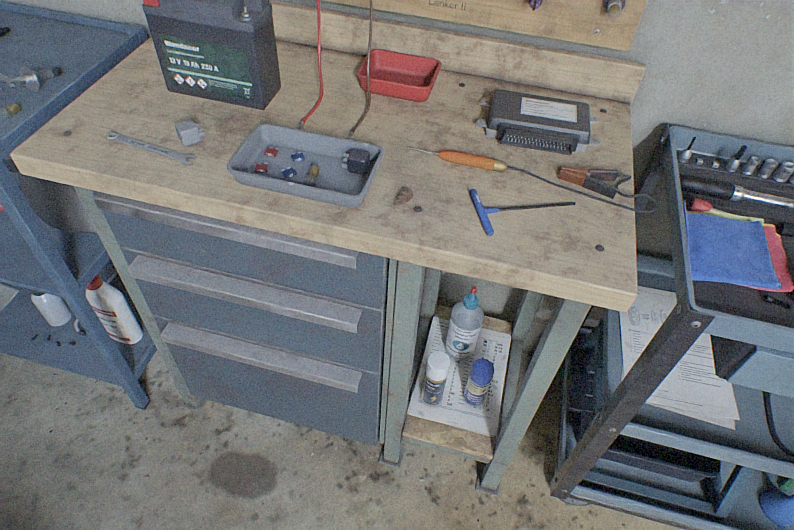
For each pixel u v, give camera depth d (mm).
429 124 923
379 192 804
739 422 1041
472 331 1314
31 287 1135
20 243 1207
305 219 760
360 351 1034
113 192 823
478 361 1252
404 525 1334
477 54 1002
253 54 852
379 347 1007
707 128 1030
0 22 1160
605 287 706
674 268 836
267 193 791
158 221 843
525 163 866
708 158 1027
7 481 1356
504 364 1412
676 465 1228
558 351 908
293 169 816
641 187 1098
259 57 864
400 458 1436
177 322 1138
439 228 761
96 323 1211
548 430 1514
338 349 1049
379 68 1027
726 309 790
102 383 1542
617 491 1249
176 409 1502
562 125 877
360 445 1460
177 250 947
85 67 1061
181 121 895
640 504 1197
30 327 1499
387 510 1355
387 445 1360
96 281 1324
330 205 781
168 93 946
